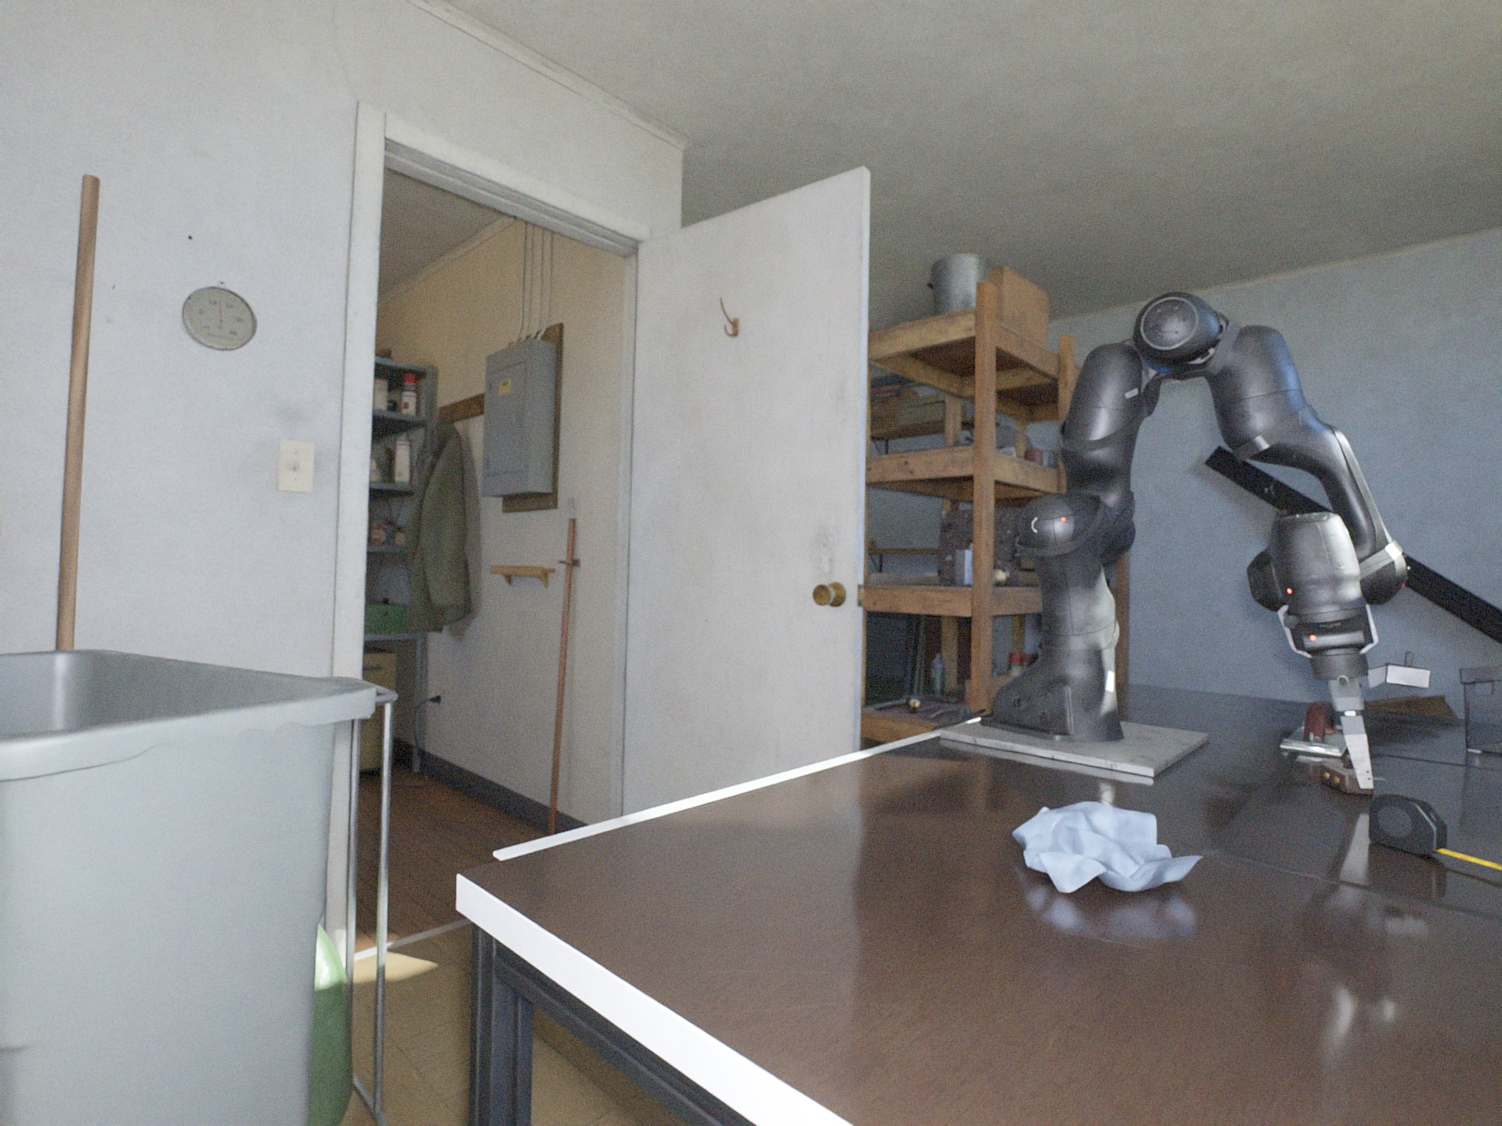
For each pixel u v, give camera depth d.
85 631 1.423
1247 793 0.920
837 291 1.927
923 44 2.034
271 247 1.653
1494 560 2.926
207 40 1.562
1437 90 2.133
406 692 3.688
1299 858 0.703
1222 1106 0.365
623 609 2.414
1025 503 4.169
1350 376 3.272
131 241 1.473
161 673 0.769
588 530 2.625
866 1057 0.401
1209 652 3.622
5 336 1.340
